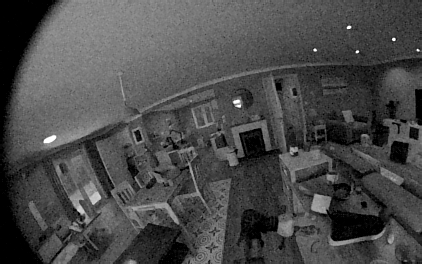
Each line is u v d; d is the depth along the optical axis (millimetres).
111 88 1374
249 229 397
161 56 1311
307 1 759
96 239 1544
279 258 1162
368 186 660
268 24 1221
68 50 299
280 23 1212
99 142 3110
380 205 572
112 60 837
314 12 941
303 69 3476
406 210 364
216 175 3456
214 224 1852
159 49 1136
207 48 1563
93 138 3282
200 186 2090
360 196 672
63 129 1276
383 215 435
